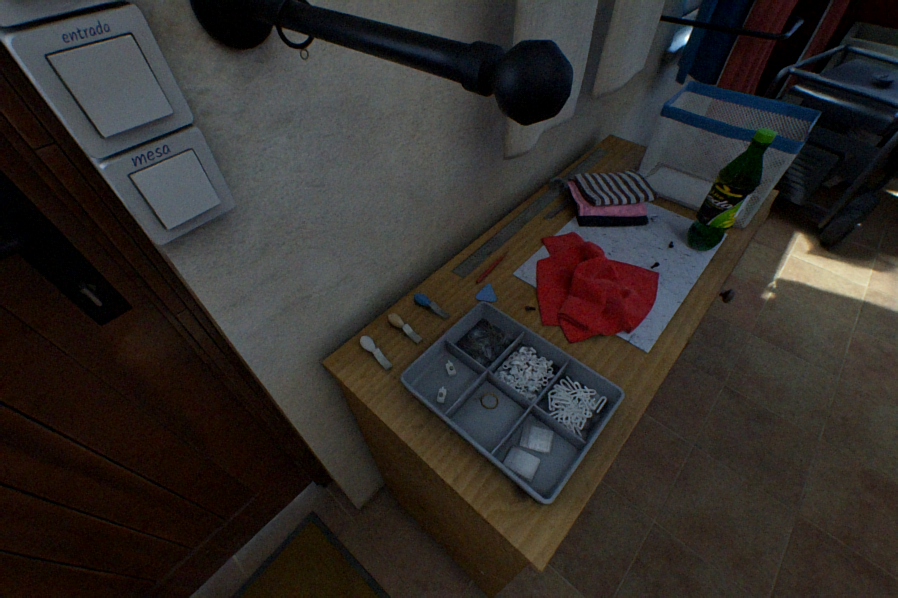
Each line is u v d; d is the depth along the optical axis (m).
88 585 0.779
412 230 0.691
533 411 0.554
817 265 1.798
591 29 0.600
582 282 0.666
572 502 0.488
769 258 1.839
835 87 1.603
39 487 0.603
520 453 0.522
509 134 0.581
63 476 0.624
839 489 1.187
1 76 0.341
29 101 0.362
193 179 0.352
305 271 0.555
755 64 0.950
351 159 0.515
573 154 1.043
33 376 0.521
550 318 0.673
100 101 0.278
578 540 1.130
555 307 0.688
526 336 0.628
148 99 0.297
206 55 0.340
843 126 1.854
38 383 0.530
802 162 1.776
